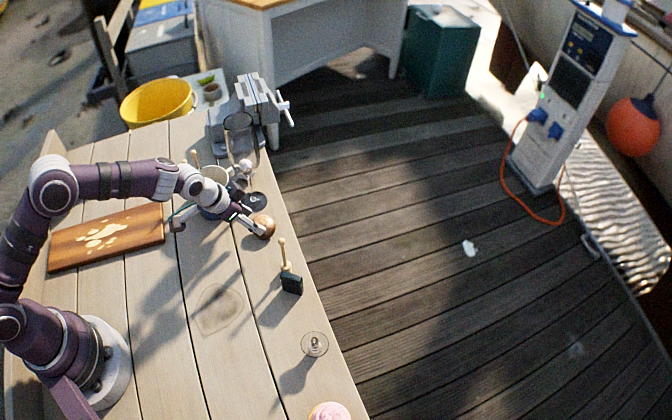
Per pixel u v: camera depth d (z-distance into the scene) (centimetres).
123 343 50.5
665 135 139.6
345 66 272.1
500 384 127.0
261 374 52.0
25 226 27.9
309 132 217.8
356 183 193.1
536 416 116.8
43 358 33.4
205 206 49.8
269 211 72.5
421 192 191.5
